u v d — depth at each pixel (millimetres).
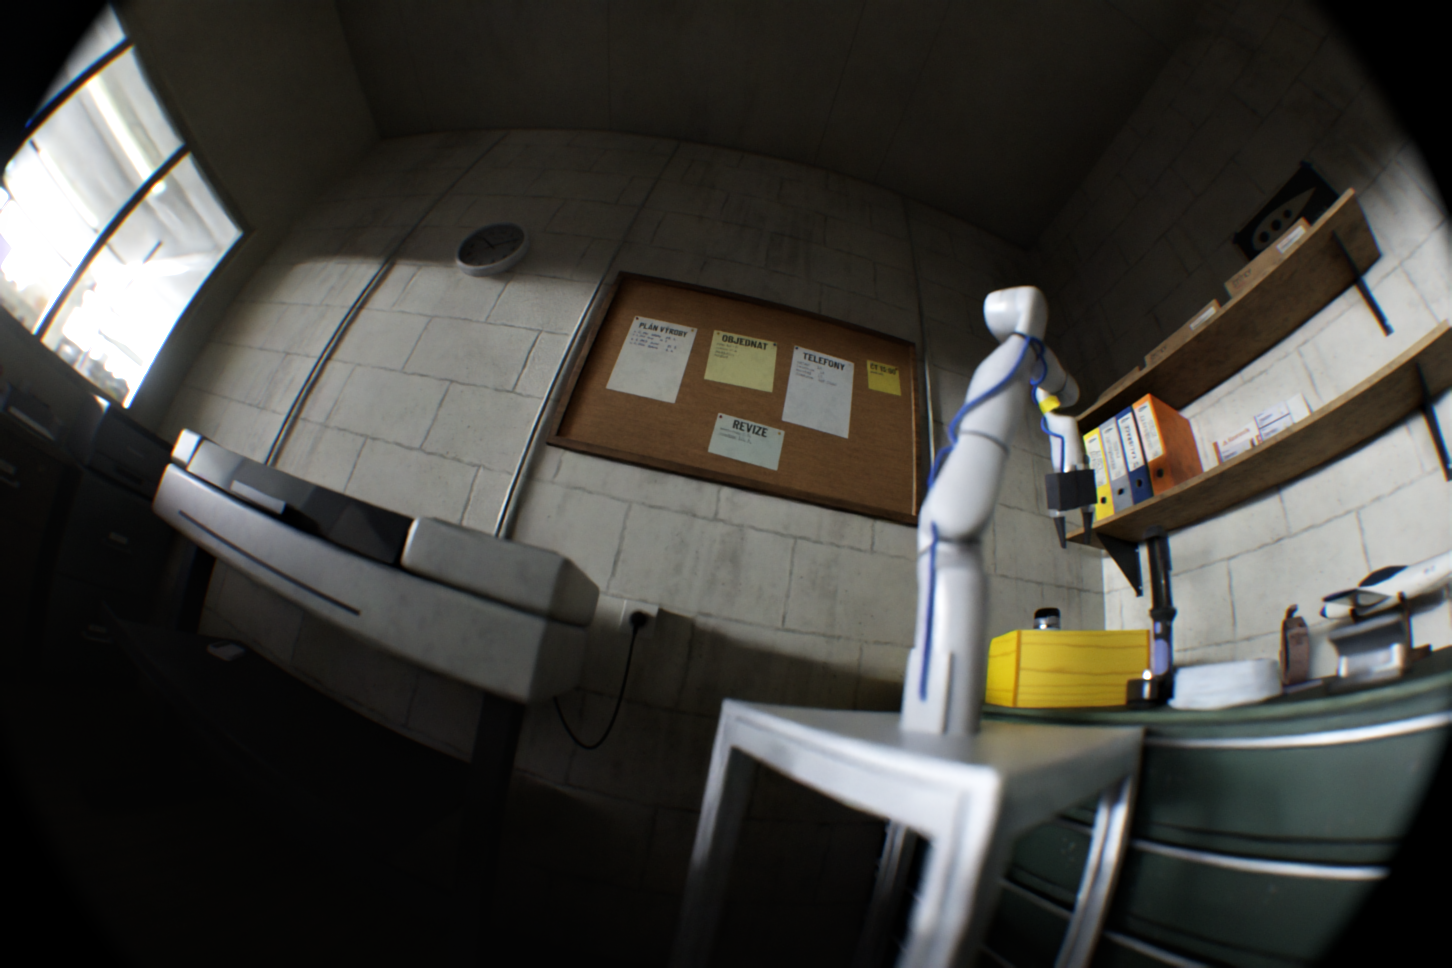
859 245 1685
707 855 435
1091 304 1469
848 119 1610
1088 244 1464
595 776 881
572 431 1188
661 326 1359
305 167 1339
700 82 1546
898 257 1696
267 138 1011
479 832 544
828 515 1203
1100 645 645
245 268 1239
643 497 1157
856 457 1269
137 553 643
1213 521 812
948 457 1331
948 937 161
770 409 1292
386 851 341
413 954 449
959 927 161
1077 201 1508
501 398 1212
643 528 1126
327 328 1233
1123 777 294
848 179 1915
